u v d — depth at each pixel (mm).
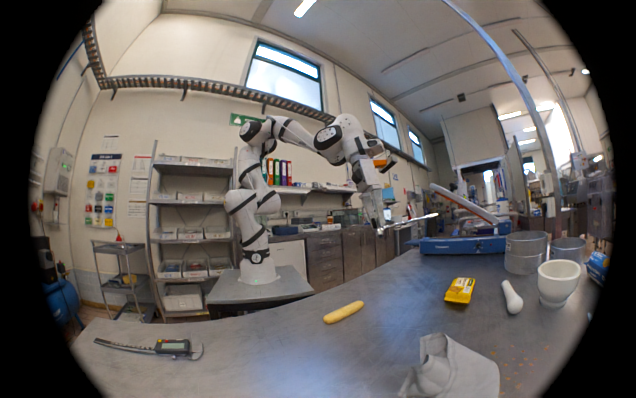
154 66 1033
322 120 2778
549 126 2430
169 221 1298
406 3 1490
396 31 2313
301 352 182
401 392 84
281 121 645
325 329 244
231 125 1853
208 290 1439
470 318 166
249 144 723
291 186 1990
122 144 905
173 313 887
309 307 331
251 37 2052
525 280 160
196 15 1249
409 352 150
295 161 2420
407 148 5347
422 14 1643
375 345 184
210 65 1622
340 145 546
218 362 130
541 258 146
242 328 231
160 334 133
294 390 107
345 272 1981
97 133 594
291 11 1904
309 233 1720
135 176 1048
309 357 171
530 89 1885
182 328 178
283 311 311
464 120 5111
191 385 70
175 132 1382
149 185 944
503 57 256
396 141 5024
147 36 742
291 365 152
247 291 508
